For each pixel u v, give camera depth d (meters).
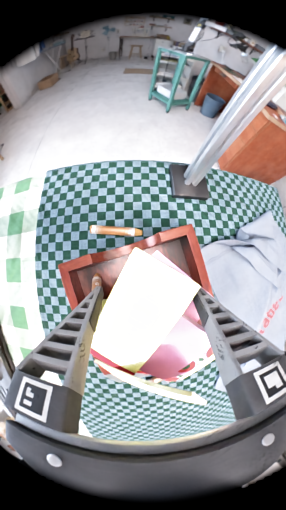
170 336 0.113
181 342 0.115
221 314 0.084
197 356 0.120
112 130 0.986
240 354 0.055
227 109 0.075
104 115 0.985
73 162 0.919
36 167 0.860
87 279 0.173
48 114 0.879
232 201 0.228
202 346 0.118
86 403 0.164
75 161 0.922
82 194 0.190
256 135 0.579
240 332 0.075
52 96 0.884
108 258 0.171
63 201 0.184
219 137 0.103
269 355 0.055
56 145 0.897
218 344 0.068
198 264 0.168
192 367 0.124
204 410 0.197
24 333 0.160
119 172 0.200
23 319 0.162
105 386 0.175
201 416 0.195
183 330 0.112
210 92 0.926
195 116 1.152
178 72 0.558
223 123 0.088
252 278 0.206
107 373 0.142
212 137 0.115
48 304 0.172
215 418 0.199
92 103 0.973
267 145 0.634
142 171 0.206
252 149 0.724
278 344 0.231
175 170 0.203
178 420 0.187
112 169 0.199
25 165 0.838
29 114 0.826
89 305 0.089
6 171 0.793
